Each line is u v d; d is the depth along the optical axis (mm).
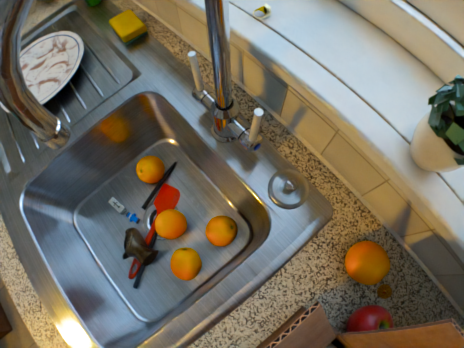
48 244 427
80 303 387
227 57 283
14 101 140
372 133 271
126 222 585
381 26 325
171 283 539
